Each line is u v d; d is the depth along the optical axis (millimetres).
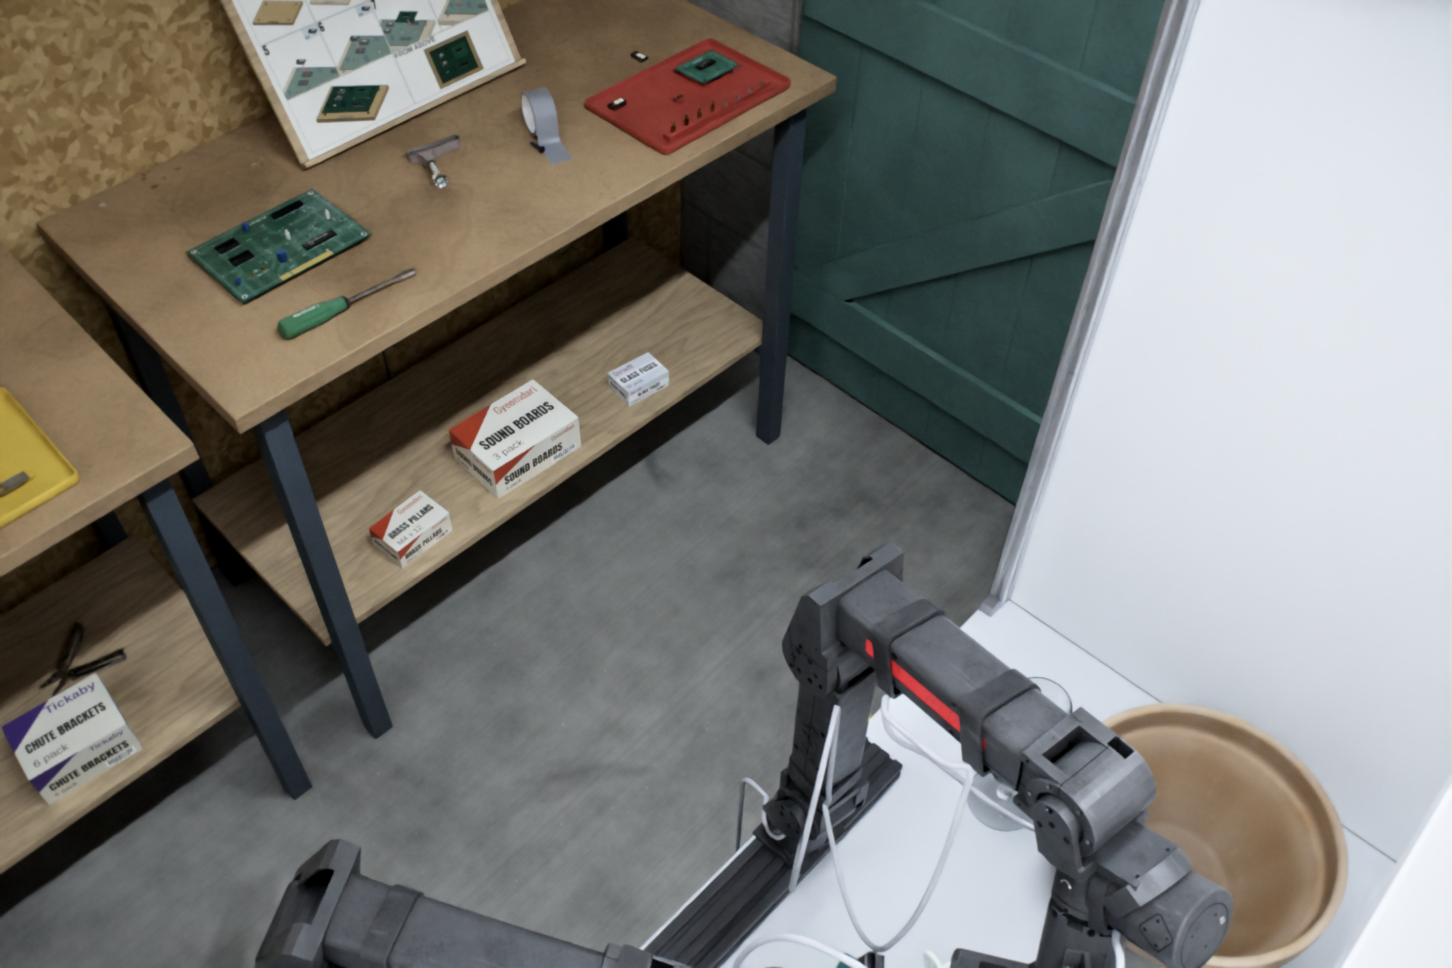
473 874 2154
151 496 1619
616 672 2430
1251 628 1289
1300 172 981
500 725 2349
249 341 1711
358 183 1953
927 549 2641
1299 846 1251
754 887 1270
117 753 1945
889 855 1327
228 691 2053
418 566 2230
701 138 2044
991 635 1514
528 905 2120
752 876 1277
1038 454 1344
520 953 848
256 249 1821
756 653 2464
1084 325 1199
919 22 2170
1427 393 1007
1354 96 917
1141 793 811
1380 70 893
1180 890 791
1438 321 967
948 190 2360
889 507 2716
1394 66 885
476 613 2517
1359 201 959
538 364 2576
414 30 2049
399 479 2365
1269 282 1055
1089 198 2114
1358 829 1338
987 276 2408
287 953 810
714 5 2603
